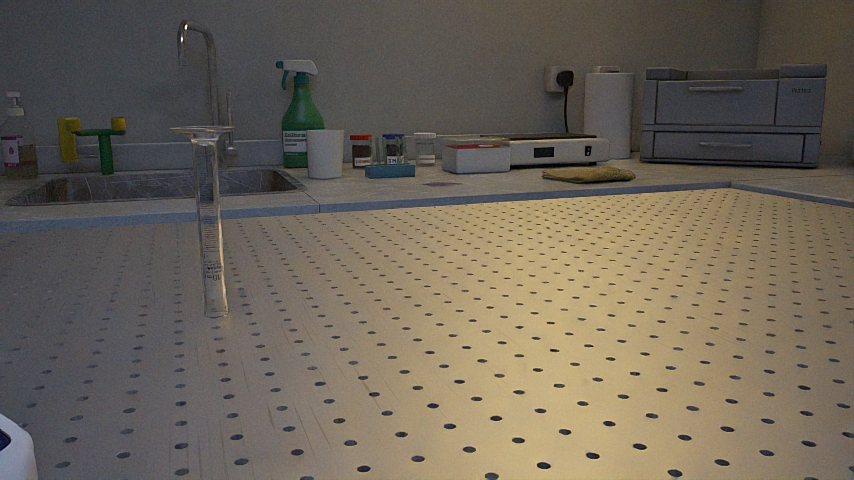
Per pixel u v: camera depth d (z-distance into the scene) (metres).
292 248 0.762
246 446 0.334
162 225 0.903
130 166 1.575
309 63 1.588
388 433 0.345
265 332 0.494
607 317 0.521
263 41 1.641
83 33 1.521
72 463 0.319
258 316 0.529
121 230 0.871
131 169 1.576
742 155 1.563
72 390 0.399
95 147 1.545
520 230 0.852
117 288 0.609
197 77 1.610
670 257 0.708
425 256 0.720
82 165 1.543
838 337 0.475
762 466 0.312
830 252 0.727
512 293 0.585
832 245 0.757
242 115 1.657
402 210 1.005
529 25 1.845
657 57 1.985
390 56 1.743
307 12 1.661
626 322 0.509
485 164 1.481
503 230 0.853
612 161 1.712
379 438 0.340
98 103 1.555
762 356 0.442
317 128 1.606
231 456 0.325
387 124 1.773
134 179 1.481
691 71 1.882
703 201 1.066
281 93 1.676
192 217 1.028
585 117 1.796
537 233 0.833
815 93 1.485
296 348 0.462
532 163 1.561
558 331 0.491
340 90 1.720
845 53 1.815
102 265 0.692
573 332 0.489
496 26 1.816
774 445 0.331
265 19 1.634
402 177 1.418
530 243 0.778
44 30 1.496
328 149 1.390
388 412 0.371
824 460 0.317
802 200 1.069
